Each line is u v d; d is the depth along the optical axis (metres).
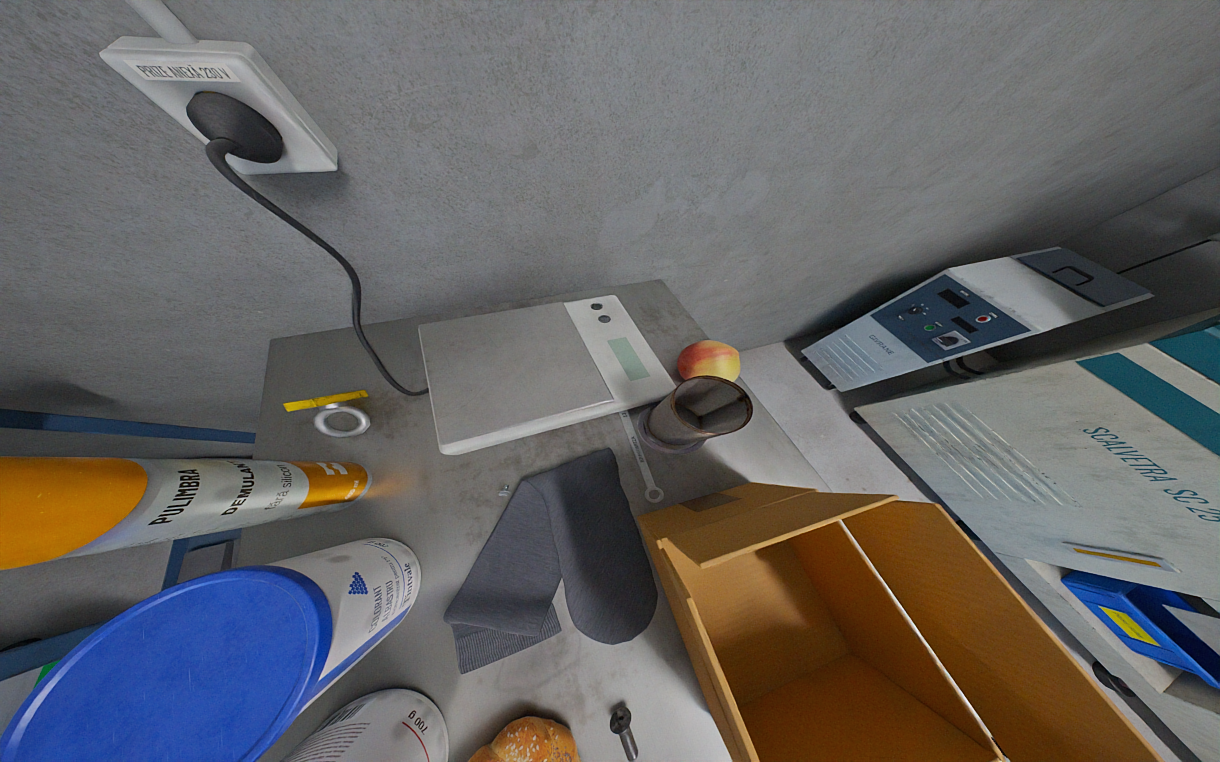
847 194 0.519
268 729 0.129
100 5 0.163
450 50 0.218
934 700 0.178
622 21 0.230
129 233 0.266
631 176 0.361
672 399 0.227
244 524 0.189
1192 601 0.892
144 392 0.471
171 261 0.299
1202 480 0.589
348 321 0.454
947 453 0.988
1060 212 0.919
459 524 0.266
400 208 0.316
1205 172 0.962
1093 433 0.691
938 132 0.442
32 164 0.211
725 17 0.246
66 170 0.218
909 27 0.294
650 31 0.240
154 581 0.804
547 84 0.253
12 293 0.284
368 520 0.261
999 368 0.995
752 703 0.215
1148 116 0.564
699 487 0.304
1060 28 0.342
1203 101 0.570
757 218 0.509
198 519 0.160
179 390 0.491
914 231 0.741
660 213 0.432
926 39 0.310
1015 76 0.387
